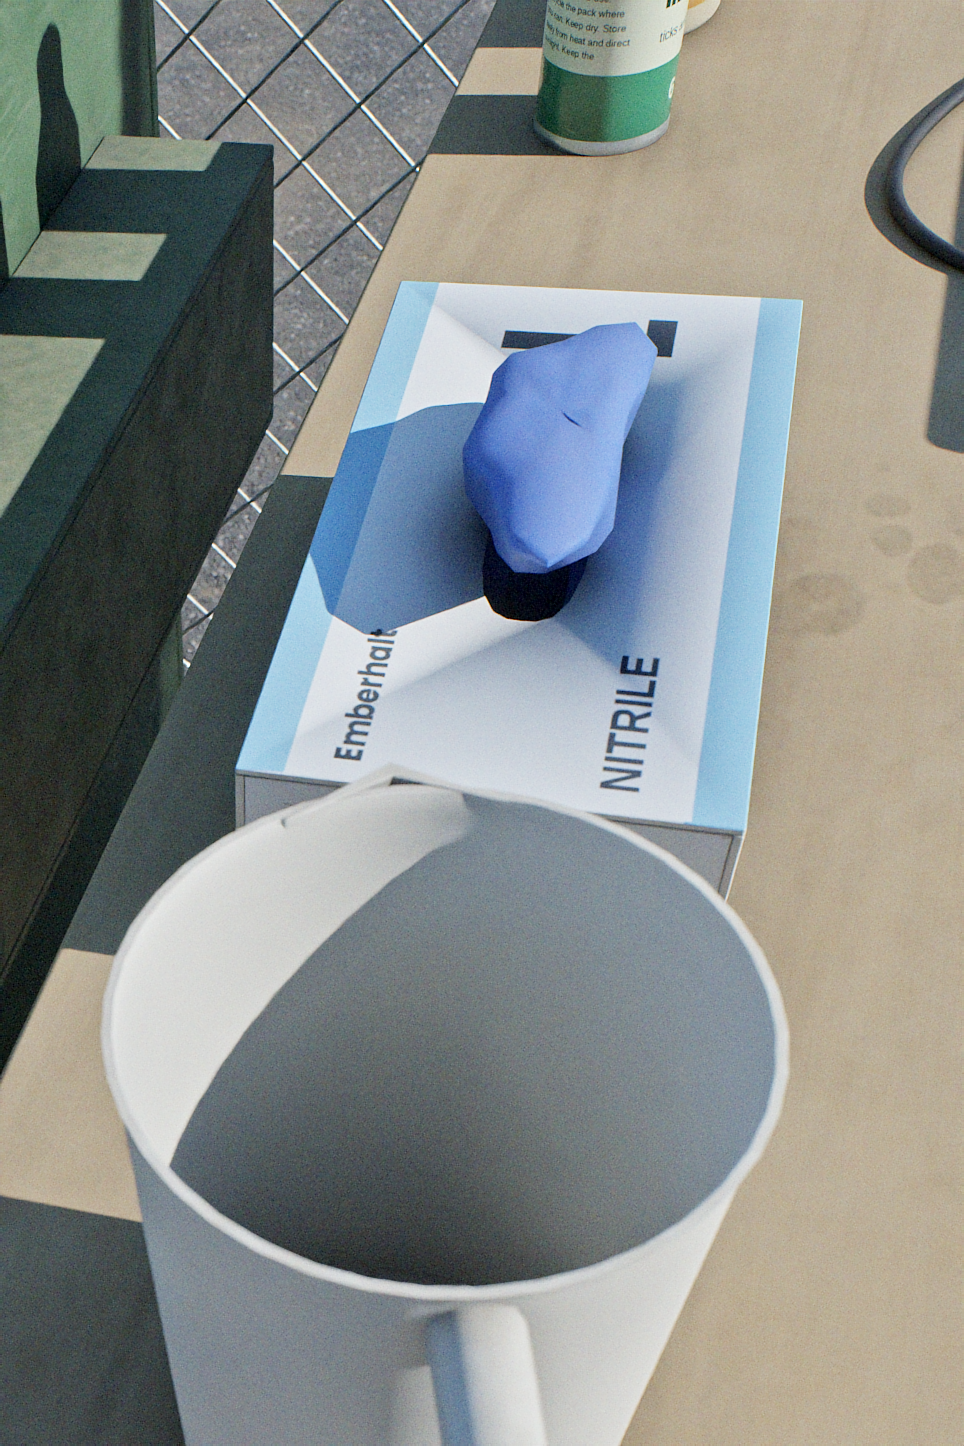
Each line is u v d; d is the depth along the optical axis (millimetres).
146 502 937
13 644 800
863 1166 466
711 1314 446
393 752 469
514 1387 277
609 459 486
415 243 761
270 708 485
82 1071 514
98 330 921
